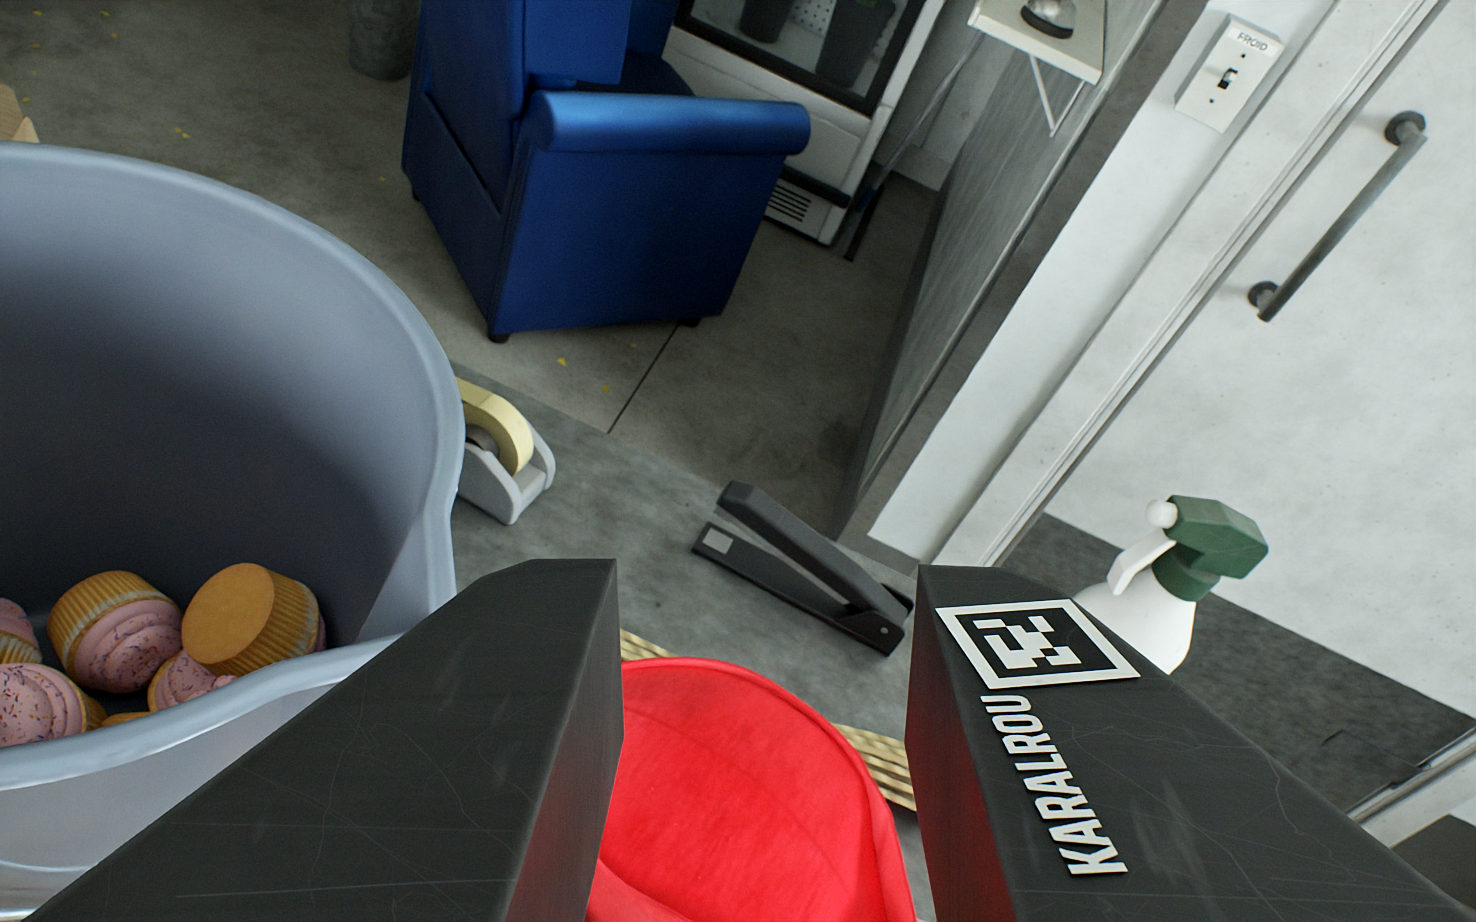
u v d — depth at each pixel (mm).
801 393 2510
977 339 1624
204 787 85
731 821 475
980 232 2007
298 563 571
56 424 534
